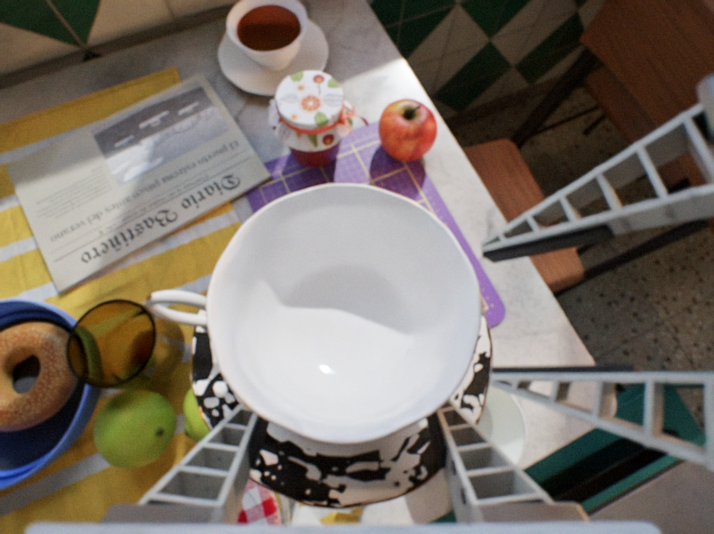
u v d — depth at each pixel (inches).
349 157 19.07
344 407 5.14
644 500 20.48
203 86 19.87
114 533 2.45
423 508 14.50
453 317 5.07
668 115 22.31
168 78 20.37
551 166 53.32
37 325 14.98
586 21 45.14
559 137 54.87
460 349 4.58
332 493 5.33
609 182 3.72
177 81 20.32
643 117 34.62
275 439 5.83
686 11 19.43
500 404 14.53
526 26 41.10
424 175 18.88
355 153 19.16
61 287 16.40
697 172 21.48
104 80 20.26
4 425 13.64
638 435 2.90
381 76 20.86
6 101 19.68
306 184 18.53
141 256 17.23
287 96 15.57
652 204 3.18
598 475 29.88
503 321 16.84
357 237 6.10
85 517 14.01
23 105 19.63
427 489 14.70
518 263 17.71
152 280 16.90
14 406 13.75
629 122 34.39
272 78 20.16
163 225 17.41
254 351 5.18
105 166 18.27
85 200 17.70
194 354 6.00
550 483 31.94
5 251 17.12
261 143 19.31
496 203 31.42
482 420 15.35
